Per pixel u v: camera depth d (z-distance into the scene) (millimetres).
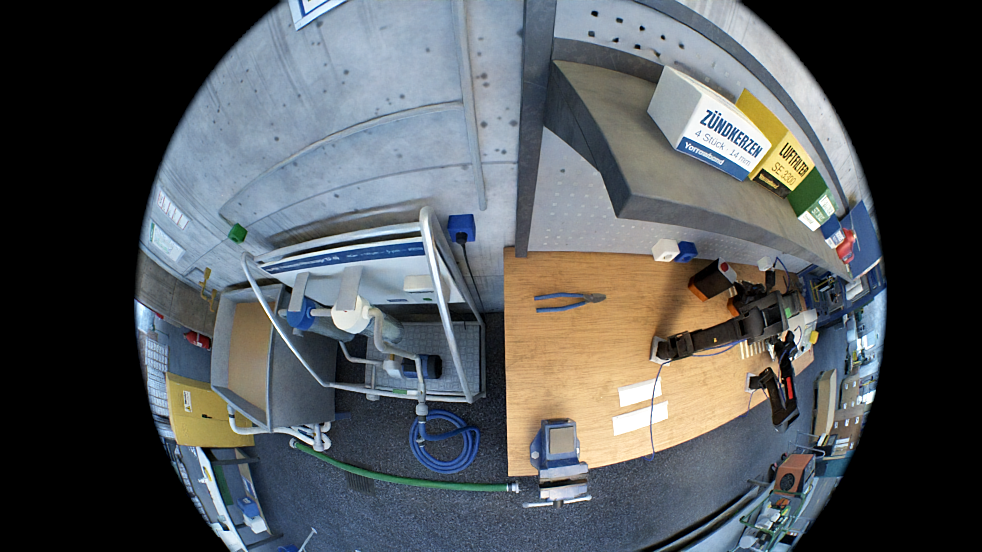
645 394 639
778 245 126
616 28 139
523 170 433
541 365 677
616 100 155
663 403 621
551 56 208
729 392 617
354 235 513
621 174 115
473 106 309
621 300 744
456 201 586
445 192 549
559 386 656
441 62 231
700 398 621
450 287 842
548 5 117
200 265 502
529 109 297
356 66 189
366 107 280
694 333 515
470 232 644
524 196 509
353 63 180
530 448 582
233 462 619
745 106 91
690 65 152
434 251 502
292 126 241
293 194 425
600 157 139
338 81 202
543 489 443
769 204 125
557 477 454
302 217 526
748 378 613
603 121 135
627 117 142
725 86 152
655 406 619
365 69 202
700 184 118
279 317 818
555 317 725
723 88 159
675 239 672
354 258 590
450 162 457
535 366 676
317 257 554
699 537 748
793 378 356
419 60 218
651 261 797
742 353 661
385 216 610
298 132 263
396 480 1178
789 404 314
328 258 569
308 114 236
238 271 724
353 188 478
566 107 193
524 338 704
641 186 111
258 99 122
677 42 121
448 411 1397
